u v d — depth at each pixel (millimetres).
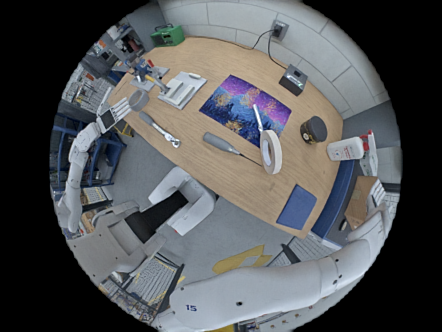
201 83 372
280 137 378
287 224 358
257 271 90
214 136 346
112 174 1177
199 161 373
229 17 218
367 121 174
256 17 176
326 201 390
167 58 394
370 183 180
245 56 393
